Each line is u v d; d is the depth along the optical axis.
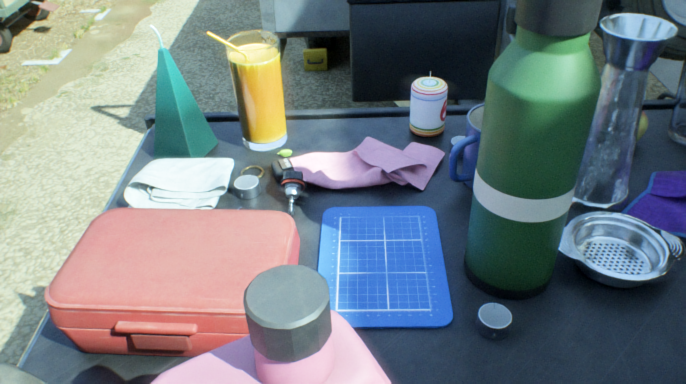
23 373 0.263
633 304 0.542
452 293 0.561
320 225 0.650
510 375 0.484
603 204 0.646
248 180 0.702
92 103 2.703
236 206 0.684
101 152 2.347
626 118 0.593
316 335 0.225
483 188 0.503
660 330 0.517
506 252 0.518
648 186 0.686
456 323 0.530
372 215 0.657
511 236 0.505
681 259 0.589
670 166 0.723
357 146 0.784
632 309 0.537
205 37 3.339
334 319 0.274
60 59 3.128
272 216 0.548
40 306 1.670
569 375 0.482
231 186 0.717
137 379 0.492
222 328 0.470
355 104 2.617
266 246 0.514
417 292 0.559
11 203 2.082
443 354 0.503
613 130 0.601
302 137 0.808
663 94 1.097
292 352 0.224
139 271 0.493
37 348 0.522
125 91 2.796
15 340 1.571
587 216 0.607
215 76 2.904
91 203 2.067
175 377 0.250
